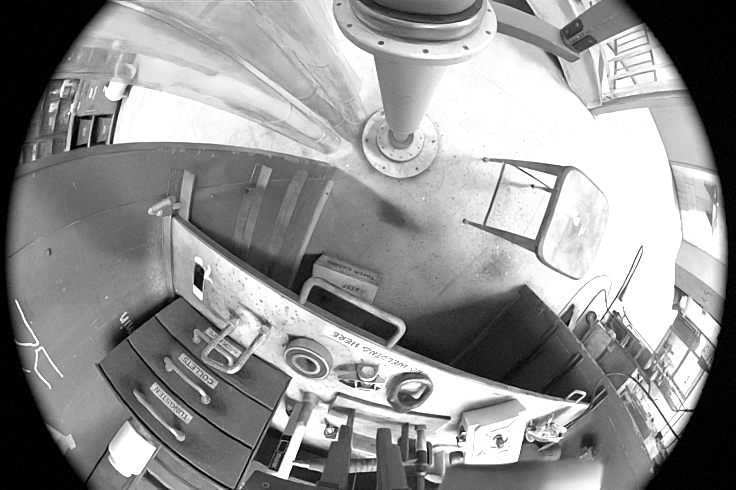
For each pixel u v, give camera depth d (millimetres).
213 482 92
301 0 597
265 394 246
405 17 90
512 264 1076
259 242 641
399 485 64
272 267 799
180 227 233
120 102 832
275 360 295
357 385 253
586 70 354
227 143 1038
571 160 768
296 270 1284
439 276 1171
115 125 978
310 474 539
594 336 924
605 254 897
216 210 357
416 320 1301
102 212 100
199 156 238
